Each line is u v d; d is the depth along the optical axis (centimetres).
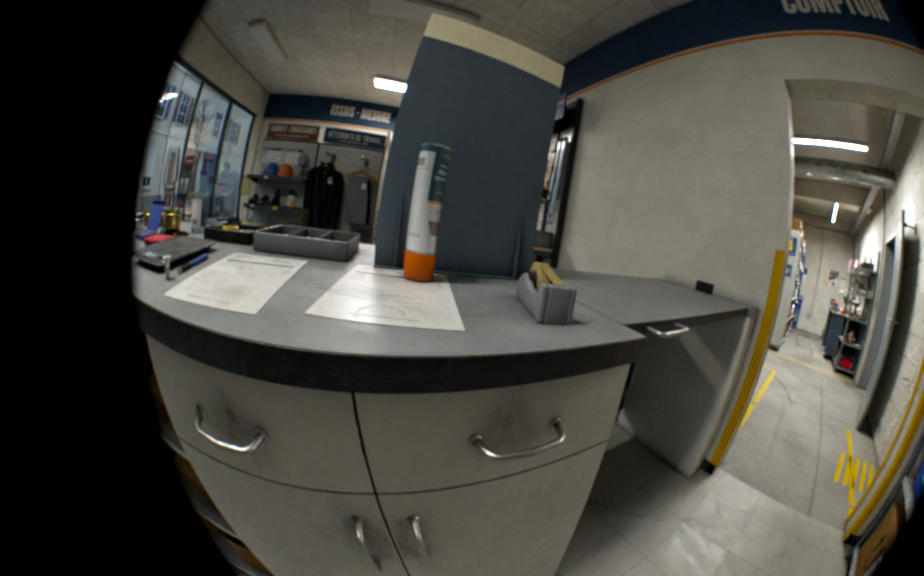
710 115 132.4
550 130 67.6
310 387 16.2
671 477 111.3
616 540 74.4
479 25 214.1
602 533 78.2
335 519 18.1
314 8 117.7
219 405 8.8
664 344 139.8
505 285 60.1
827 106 172.8
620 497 98.8
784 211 97.1
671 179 158.1
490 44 53.6
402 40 228.1
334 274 37.0
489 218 63.0
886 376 94.0
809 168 246.3
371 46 226.9
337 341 19.6
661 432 131.6
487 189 61.4
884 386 91.8
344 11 145.6
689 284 143.7
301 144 210.6
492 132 59.3
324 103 349.6
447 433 27.3
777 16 78.6
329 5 125.7
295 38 148.0
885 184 133.7
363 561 20.0
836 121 181.8
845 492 50.1
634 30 184.2
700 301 93.4
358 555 19.6
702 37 129.8
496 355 27.2
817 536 37.0
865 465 56.6
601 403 42.0
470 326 33.0
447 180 55.8
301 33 145.5
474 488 30.7
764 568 39.4
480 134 57.8
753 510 75.9
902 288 94.6
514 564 40.2
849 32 38.2
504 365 27.9
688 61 142.3
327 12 134.6
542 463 37.1
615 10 171.1
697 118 140.5
